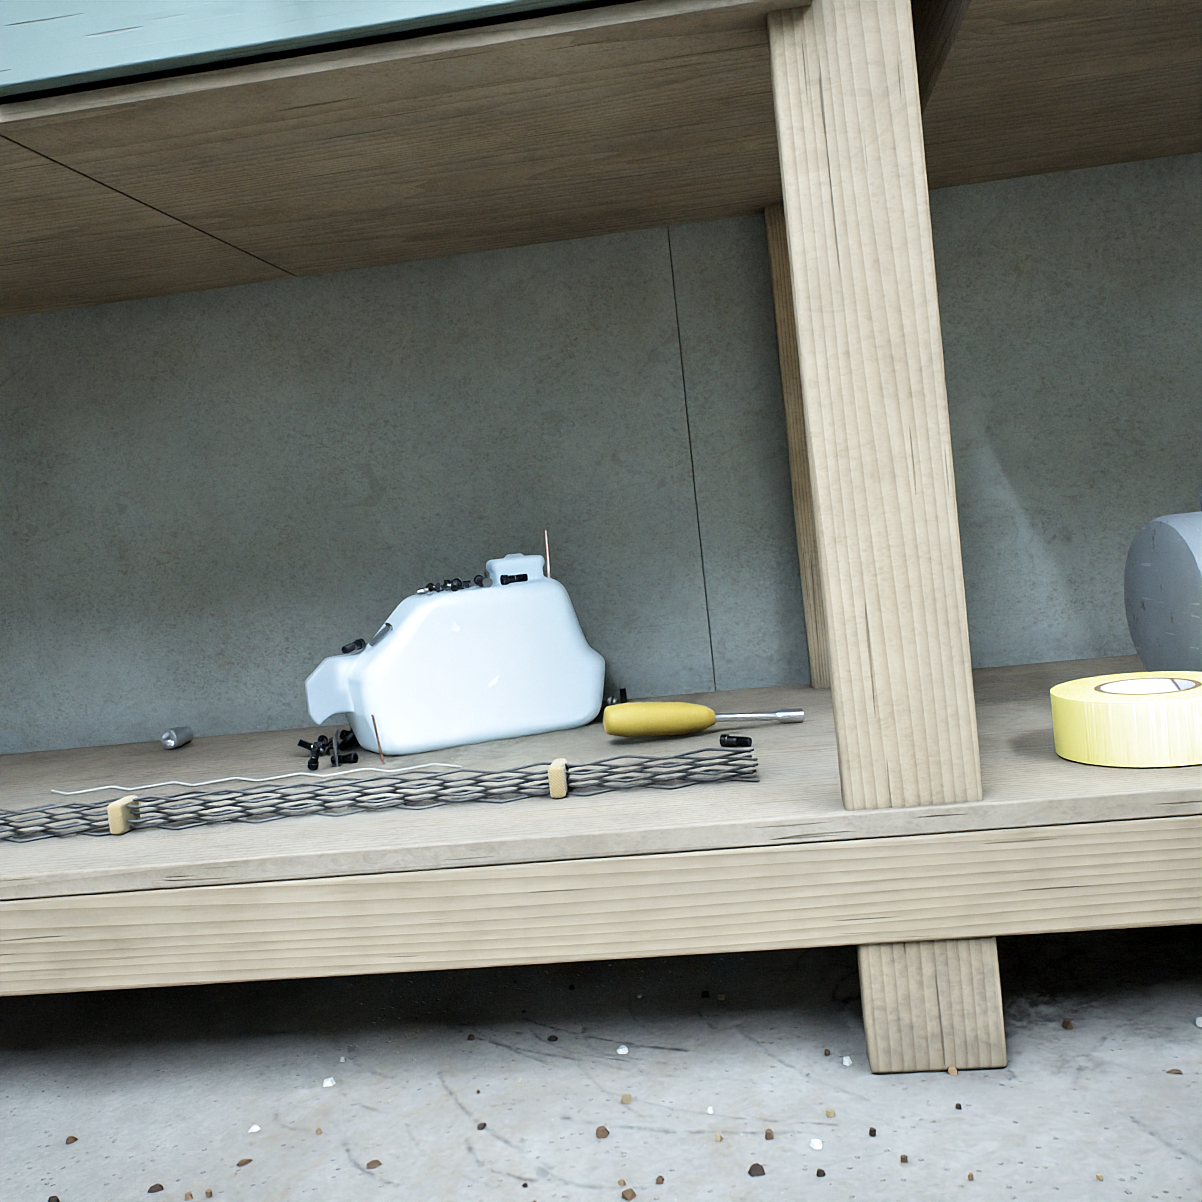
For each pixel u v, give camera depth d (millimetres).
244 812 1003
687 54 861
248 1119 879
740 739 1083
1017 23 870
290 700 1517
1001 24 868
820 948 1088
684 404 1432
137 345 1509
